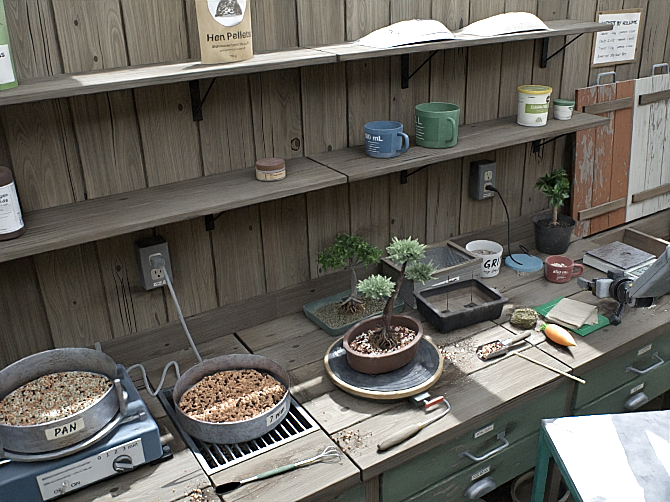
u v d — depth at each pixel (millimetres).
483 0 1954
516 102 2171
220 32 1428
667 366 1946
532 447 1689
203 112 1614
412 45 1642
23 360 1390
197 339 1770
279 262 1884
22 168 1438
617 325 1803
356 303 1866
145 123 1546
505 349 1682
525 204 2365
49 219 1418
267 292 1896
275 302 1866
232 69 1413
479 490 1588
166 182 1623
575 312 1834
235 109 1656
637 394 1899
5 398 1356
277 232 1846
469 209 2219
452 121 1765
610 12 2253
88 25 1410
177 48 1526
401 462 1390
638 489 1403
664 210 2730
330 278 1942
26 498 1219
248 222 1785
